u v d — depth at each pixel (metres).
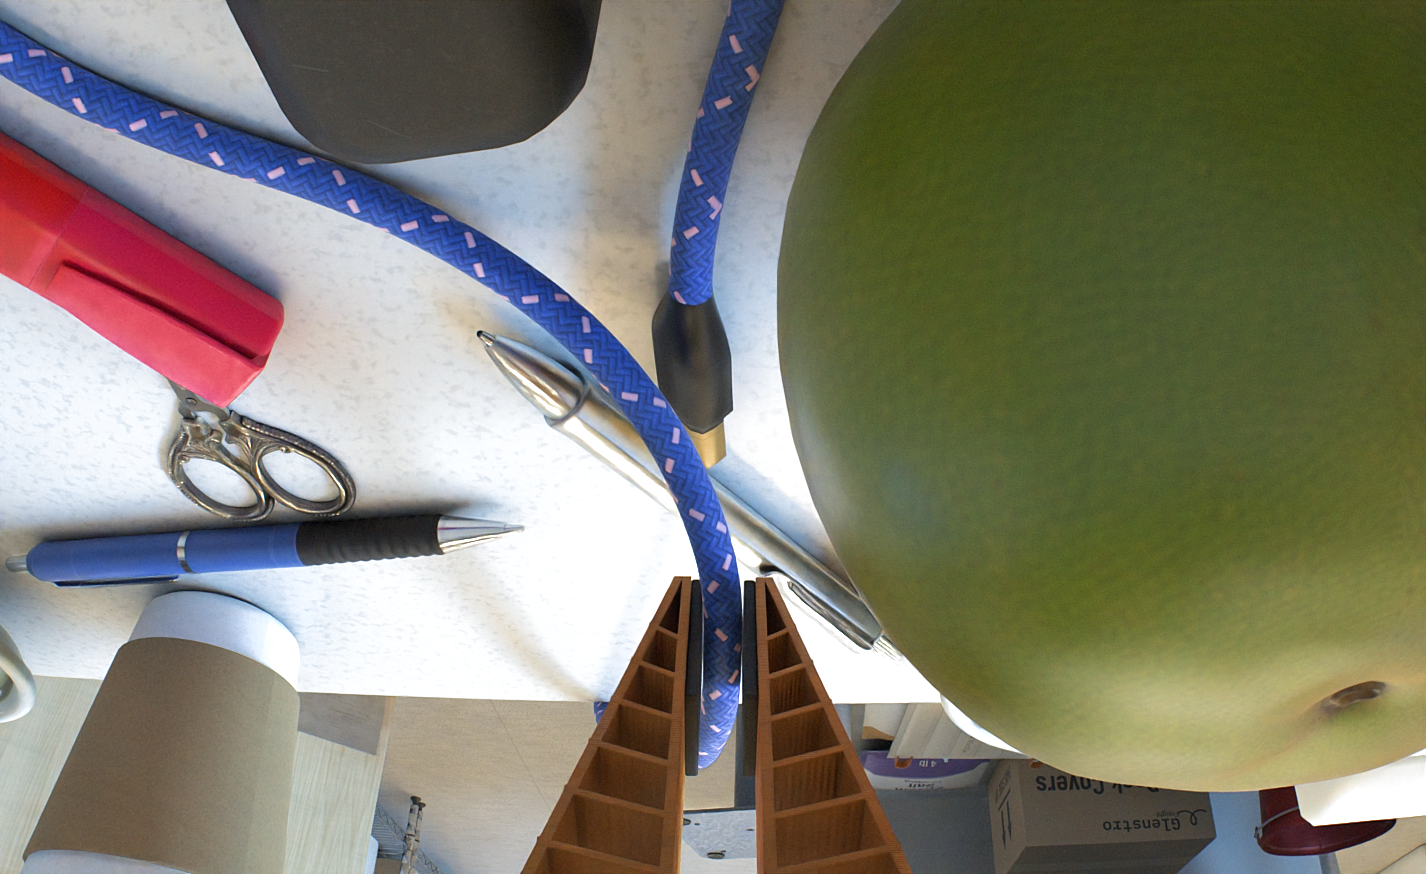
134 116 0.146
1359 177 0.070
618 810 0.139
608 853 0.144
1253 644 0.078
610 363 0.169
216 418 0.212
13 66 0.138
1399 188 0.069
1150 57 0.076
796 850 0.141
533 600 0.265
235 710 0.250
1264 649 0.078
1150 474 0.075
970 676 0.099
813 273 0.098
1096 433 0.076
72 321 0.189
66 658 0.309
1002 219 0.080
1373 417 0.069
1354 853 3.521
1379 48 0.071
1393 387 0.068
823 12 0.139
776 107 0.152
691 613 0.181
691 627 0.178
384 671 0.301
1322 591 0.074
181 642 0.253
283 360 0.197
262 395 0.206
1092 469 0.077
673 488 0.175
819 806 0.139
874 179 0.091
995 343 0.081
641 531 0.239
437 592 0.264
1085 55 0.079
